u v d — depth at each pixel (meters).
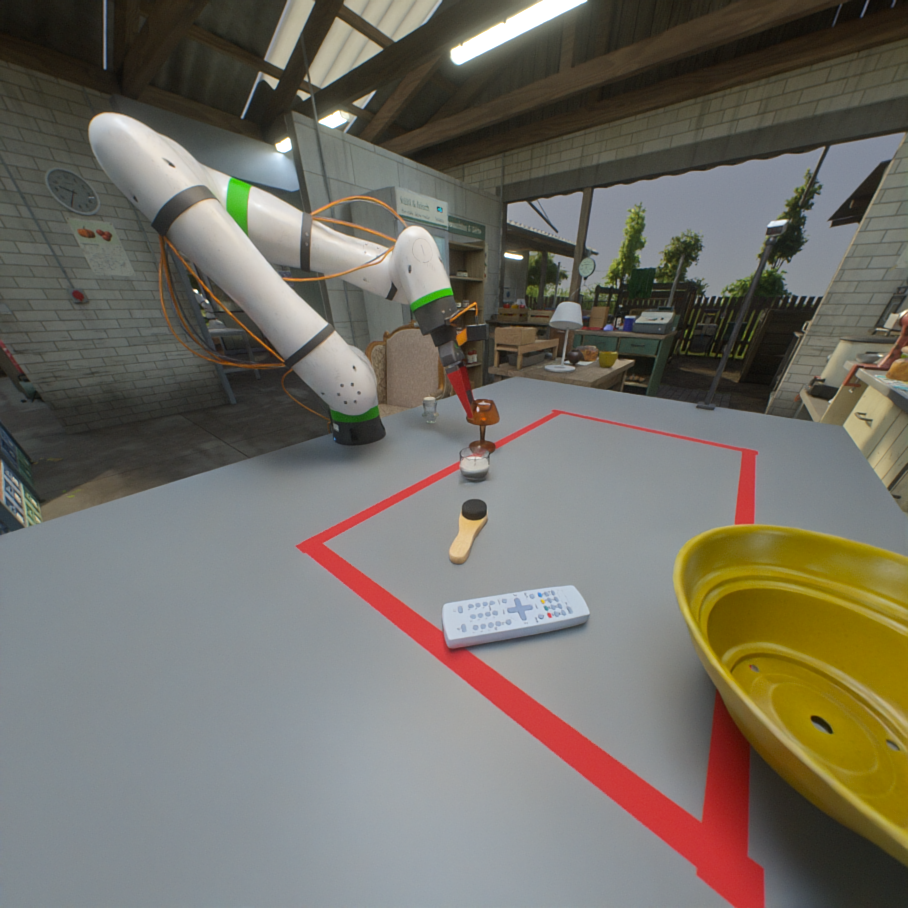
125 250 3.088
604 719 0.315
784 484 0.723
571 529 0.577
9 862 0.233
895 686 0.315
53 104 2.567
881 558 0.336
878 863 0.235
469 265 3.785
